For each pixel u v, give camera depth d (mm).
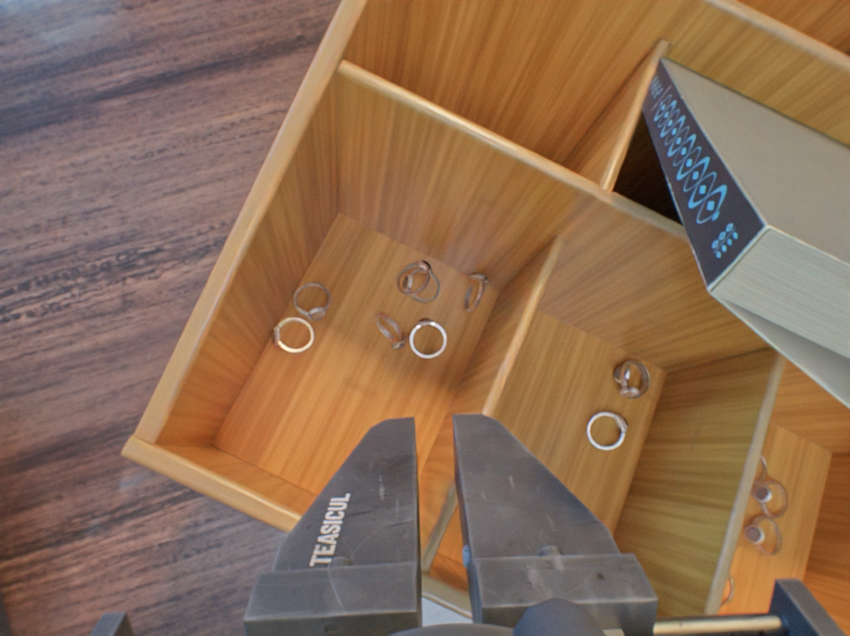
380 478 157
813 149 177
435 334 301
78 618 322
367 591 112
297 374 287
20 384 331
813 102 211
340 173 264
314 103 189
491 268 288
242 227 188
